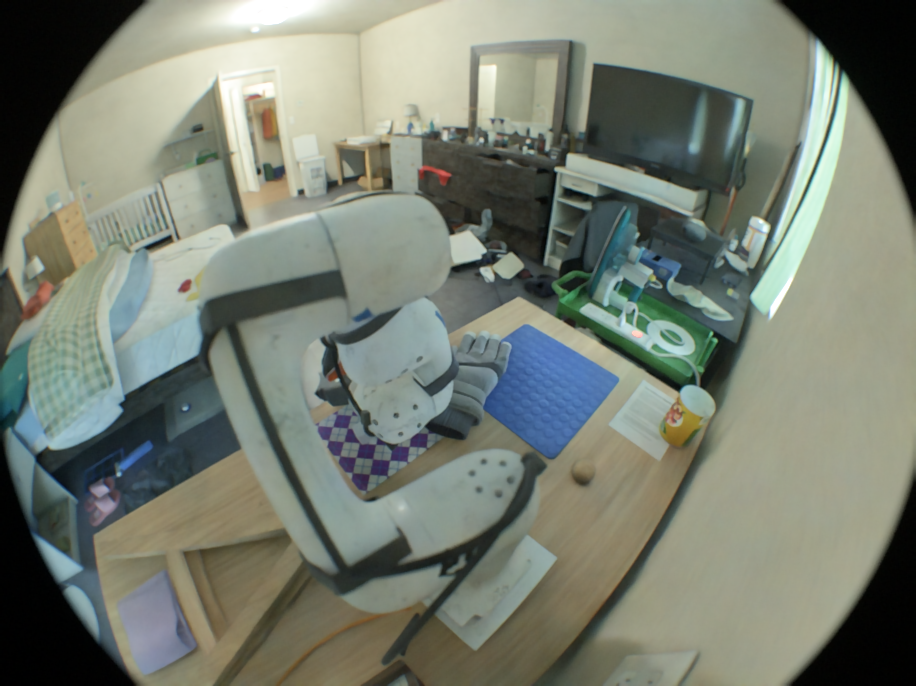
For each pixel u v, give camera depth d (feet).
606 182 6.386
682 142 5.225
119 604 0.818
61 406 2.201
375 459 1.778
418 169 10.804
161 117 8.342
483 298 7.528
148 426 4.357
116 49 3.492
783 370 1.106
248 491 1.551
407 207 0.650
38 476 2.140
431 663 1.006
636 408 2.090
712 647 0.391
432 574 0.589
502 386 2.229
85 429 2.723
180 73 7.781
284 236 0.539
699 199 5.580
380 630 1.104
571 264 6.231
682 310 2.884
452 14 8.233
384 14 9.342
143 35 3.839
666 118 5.144
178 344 3.902
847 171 0.820
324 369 1.785
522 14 6.775
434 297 7.517
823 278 0.972
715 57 4.246
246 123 14.689
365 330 0.984
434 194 10.810
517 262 8.344
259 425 0.486
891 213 0.371
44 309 3.387
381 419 1.223
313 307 0.573
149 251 10.204
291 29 9.153
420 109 11.814
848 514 0.279
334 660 0.971
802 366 0.888
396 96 12.414
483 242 9.380
